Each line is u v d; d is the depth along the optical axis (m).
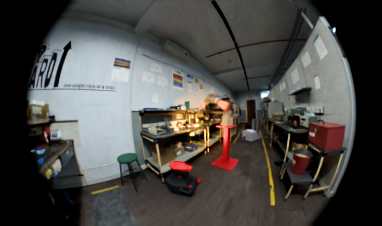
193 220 0.484
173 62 2.087
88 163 0.644
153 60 1.630
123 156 0.957
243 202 0.602
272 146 1.800
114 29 0.846
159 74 1.770
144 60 1.466
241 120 7.549
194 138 2.696
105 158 0.884
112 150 1.000
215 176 1.199
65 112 0.450
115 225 0.229
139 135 1.409
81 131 0.646
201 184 1.046
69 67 0.420
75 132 0.565
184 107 2.081
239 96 7.599
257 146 2.052
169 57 1.977
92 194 0.423
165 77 1.901
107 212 0.321
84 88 0.683
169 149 1.528
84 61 0.604
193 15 1.117
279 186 0.594
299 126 0.737
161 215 0.520
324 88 0.334
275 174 0.840
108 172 0.865
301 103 1.029
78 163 0.496
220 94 4.717
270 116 2.426
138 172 1.240
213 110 3.278
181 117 2.282
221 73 3.698
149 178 1.131
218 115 4.330
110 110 1.033
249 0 0.575
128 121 1.268
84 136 0.676
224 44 1.982
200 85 3.074
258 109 6.560
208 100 1.827
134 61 1.295
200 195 0.835
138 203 0.612
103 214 0.271
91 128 0.778
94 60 0.736
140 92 1.449
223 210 0.566
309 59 0.495
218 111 3.162
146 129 1.441
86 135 0.703
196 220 0.483
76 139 0.564
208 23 1.315
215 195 0.808
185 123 2.247
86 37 0.495
